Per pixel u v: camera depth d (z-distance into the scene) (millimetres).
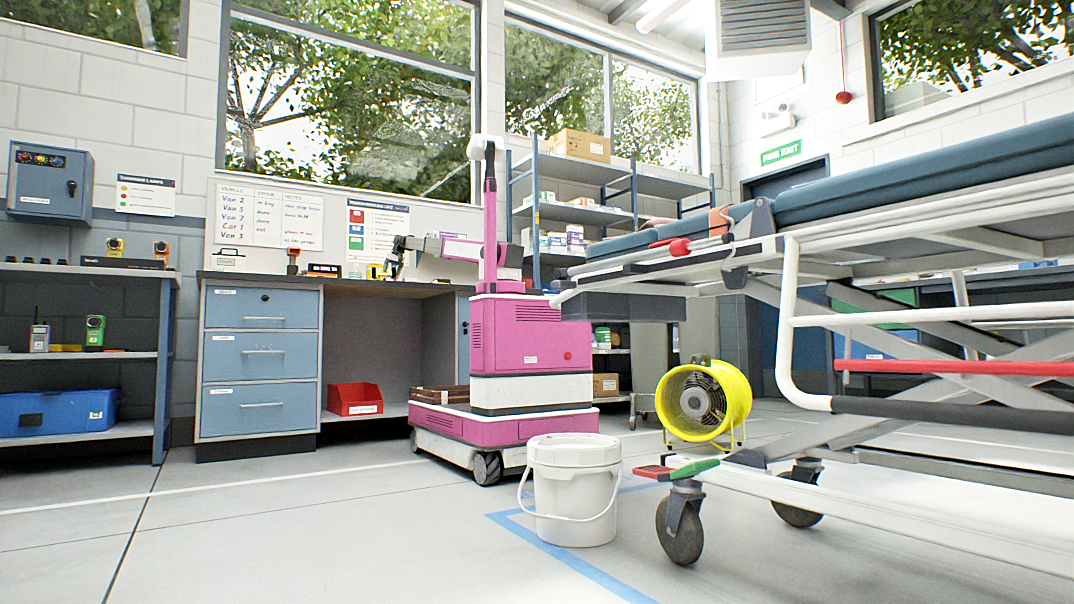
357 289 2904
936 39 6297
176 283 2578
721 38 4183
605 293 1644
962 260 1184
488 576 1171
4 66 2552
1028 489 1049
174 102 2900
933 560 1231
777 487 1001
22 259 2530
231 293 2445
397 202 3459
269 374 2499
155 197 2808
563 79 8396
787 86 4786
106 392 2300
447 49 7191
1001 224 911
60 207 2489
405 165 7782
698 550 1174
